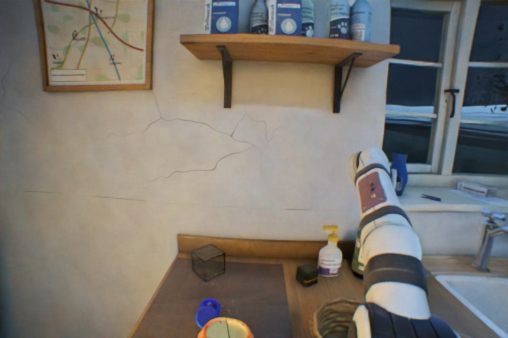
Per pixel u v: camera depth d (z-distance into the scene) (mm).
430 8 953
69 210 870
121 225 872
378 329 142
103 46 752
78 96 794
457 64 966
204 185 834
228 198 840
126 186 844
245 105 781
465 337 465
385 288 170
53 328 970
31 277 928
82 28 743
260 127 793
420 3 951
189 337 500
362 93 768
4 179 852
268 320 561
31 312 959
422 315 151
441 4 949
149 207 853
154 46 757
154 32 751
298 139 798
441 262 803
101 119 803
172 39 753
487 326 548
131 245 883
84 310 946
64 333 972
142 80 769
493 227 726
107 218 869
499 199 876
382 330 141
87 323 957
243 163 817
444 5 949
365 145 795
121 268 902
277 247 842
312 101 777
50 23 743
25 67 778
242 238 860
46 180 852
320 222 842
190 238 846
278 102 777
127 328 955
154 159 824
